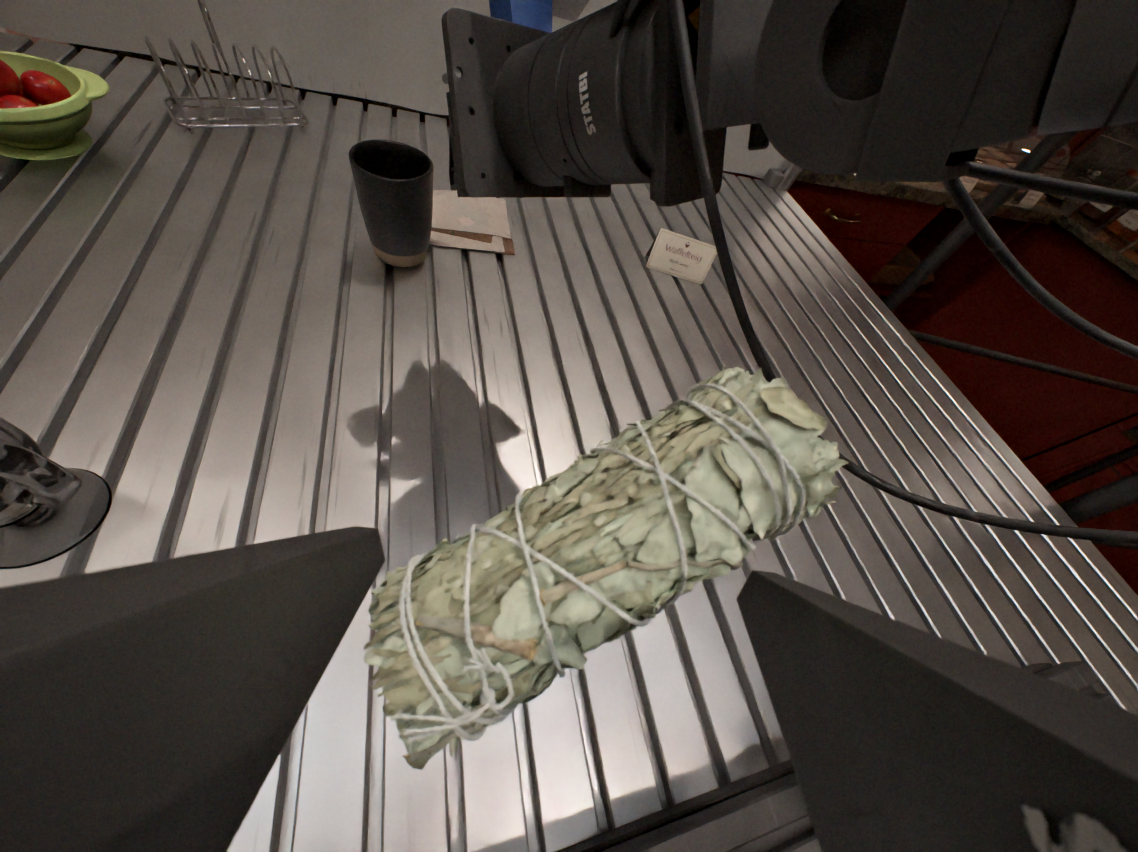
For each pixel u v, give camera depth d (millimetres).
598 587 76
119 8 529
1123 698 389
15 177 396
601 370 453
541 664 76
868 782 53
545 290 505
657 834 222
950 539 446
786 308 628
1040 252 1557
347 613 80
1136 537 131
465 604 74
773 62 113
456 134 200
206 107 523
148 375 326
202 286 382
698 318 557
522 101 184
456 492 334
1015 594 426
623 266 578
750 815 232
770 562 373
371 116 630
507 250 528
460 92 191
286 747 231
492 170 214
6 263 350
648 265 590
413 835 222
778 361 547
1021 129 88
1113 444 1427
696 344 522
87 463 279
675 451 81
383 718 255
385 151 412
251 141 540
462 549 81
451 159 284
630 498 80
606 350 473
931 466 507
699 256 578
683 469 79
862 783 54
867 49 107
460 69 188
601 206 657
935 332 1890
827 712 62
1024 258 1599
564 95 163
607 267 567
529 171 213
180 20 544
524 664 77
